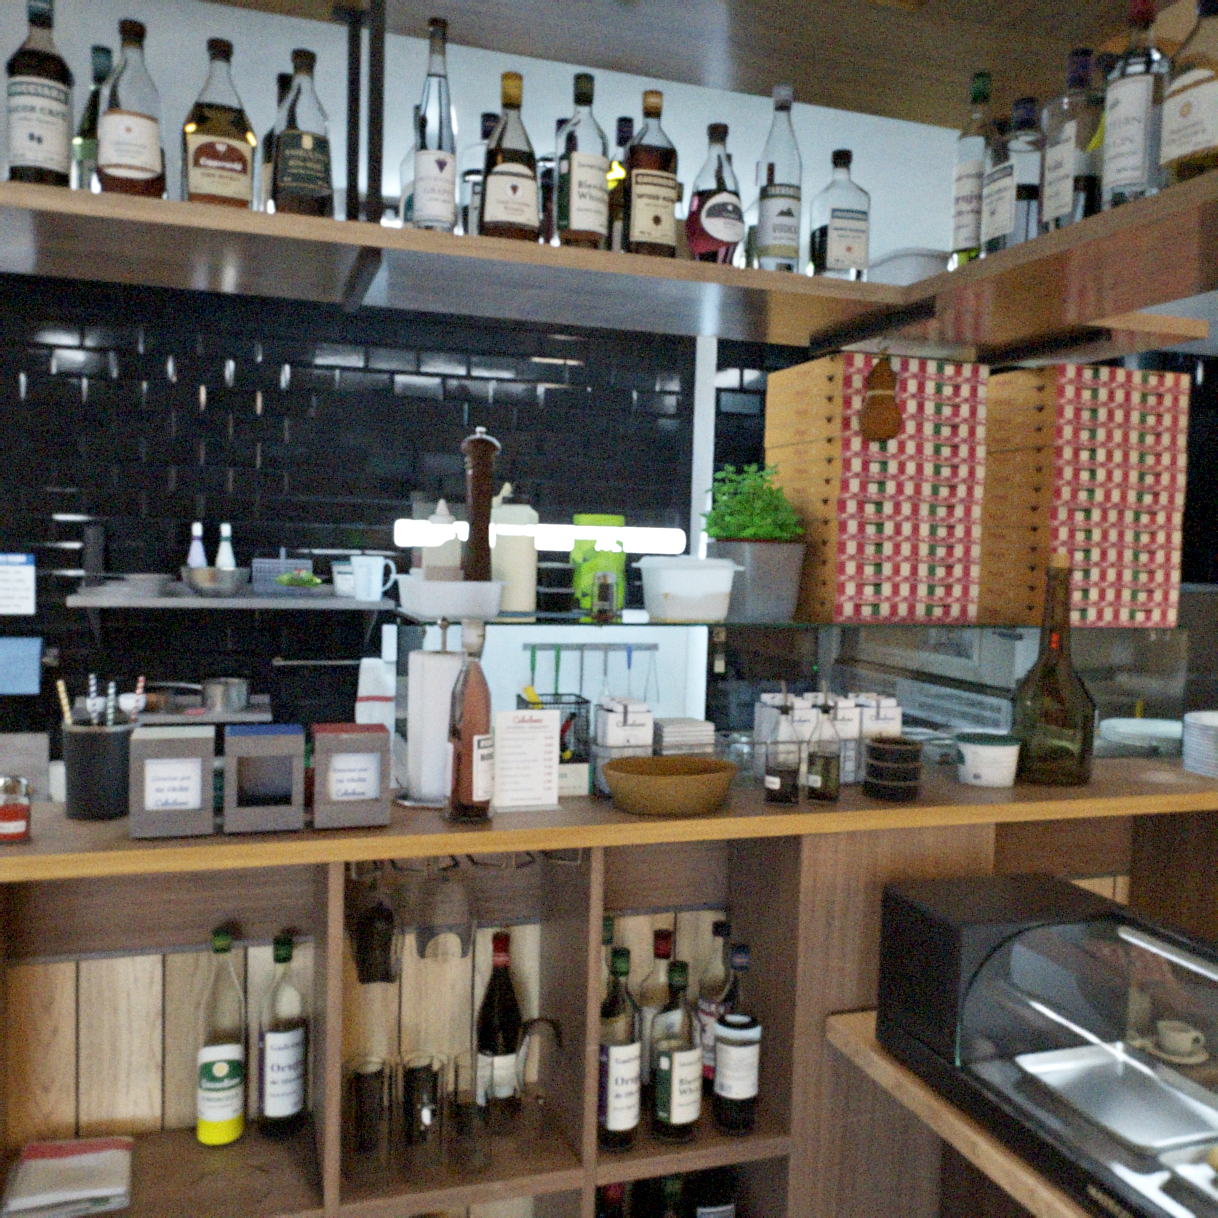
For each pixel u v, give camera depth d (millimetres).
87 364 4130
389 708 4478
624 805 1771
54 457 4116
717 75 2095
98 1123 1767
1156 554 2343
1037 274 1633
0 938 1656
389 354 4469
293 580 4076
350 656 4495
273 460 4356
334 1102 1595
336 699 4490
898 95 2163
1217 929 2169
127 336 4166
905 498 2246
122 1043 1771
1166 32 1971
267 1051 1768
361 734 1617
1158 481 2334
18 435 4074
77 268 1766
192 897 1788
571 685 4792
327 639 4462
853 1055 1739
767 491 2260
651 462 4848
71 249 1648
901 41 1935
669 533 4805
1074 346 2064
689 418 4893
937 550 2279
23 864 1443
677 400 4870
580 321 2070
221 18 2021
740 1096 1823
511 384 4631
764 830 1777
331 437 4419
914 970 1612
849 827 1825
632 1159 1749
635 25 1904
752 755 2244
